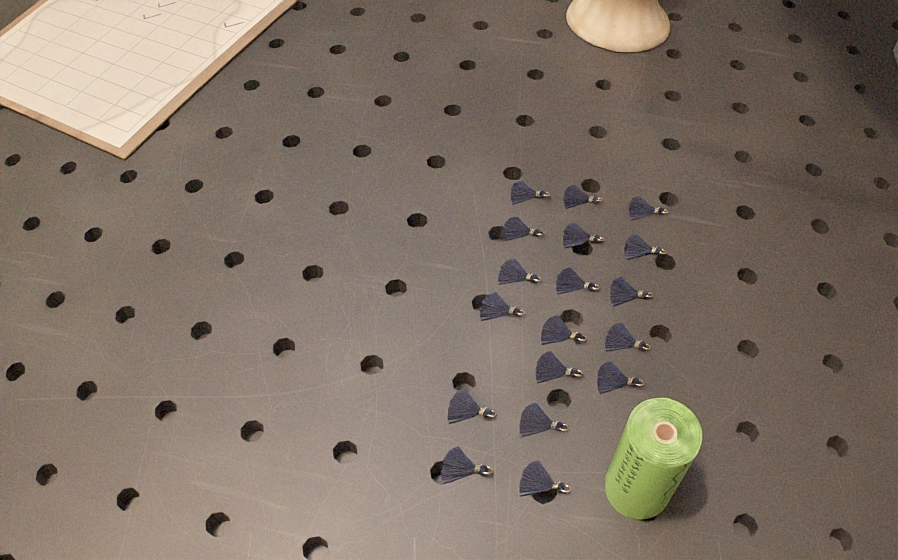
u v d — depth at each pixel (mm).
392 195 492
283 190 495
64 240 473
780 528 362
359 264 460
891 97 557
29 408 401
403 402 406
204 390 410
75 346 426
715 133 527
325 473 382
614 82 559
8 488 373
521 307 441
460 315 438
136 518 366
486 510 371
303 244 469
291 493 376
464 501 374
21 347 425
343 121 534
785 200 490
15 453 385
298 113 539
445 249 466
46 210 488
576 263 460
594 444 391
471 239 471
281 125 532
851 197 493
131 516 367
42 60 581
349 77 562
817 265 458
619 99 547
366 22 604
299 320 436
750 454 386
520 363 420
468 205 487
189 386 411
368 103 545
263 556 357
